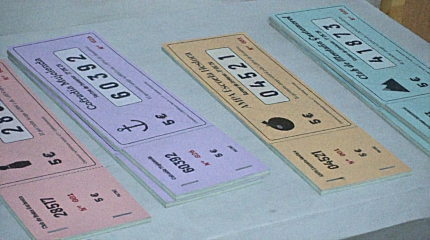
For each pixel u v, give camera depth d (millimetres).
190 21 971
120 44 923
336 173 786
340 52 932
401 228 1254
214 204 748
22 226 704
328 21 978
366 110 873
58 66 864
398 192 783
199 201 749
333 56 925
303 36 949
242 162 777
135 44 926
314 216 753
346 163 798
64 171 756
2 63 867
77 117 815
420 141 834
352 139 826
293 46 952
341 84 904
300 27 963
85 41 900
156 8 975
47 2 922
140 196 747
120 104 826
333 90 895
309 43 940
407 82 900
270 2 1020
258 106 854
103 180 750
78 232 700
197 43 928
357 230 779
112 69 869
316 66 926
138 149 777
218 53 919
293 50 946
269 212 747
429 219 1270
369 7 1033
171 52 911
